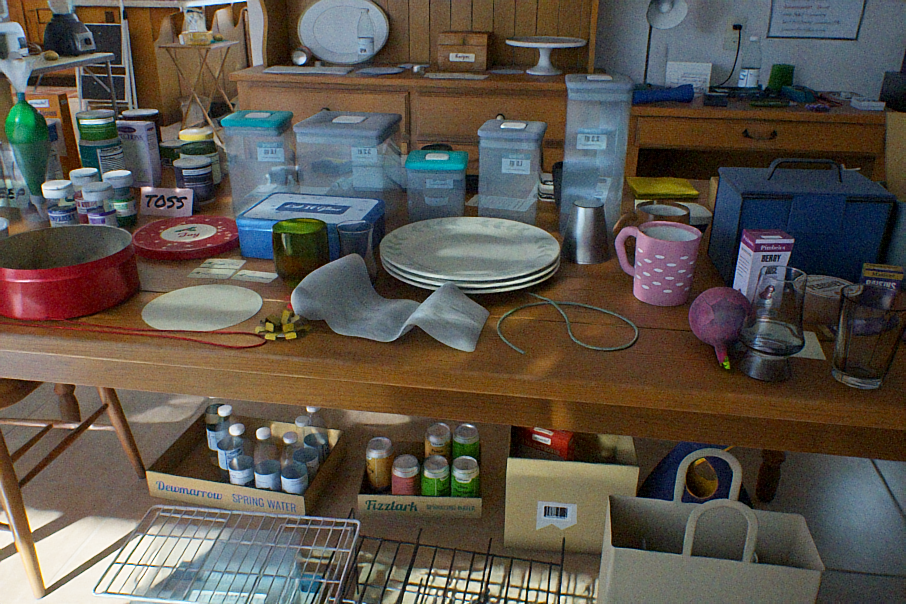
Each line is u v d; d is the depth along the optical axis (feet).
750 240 3.154
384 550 5.381
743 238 3.220
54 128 4.729
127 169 4.982
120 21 18.319
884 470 6.278
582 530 5.273
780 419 2.940
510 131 3.970
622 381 2.723
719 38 8.944
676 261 3.225
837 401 2.609
